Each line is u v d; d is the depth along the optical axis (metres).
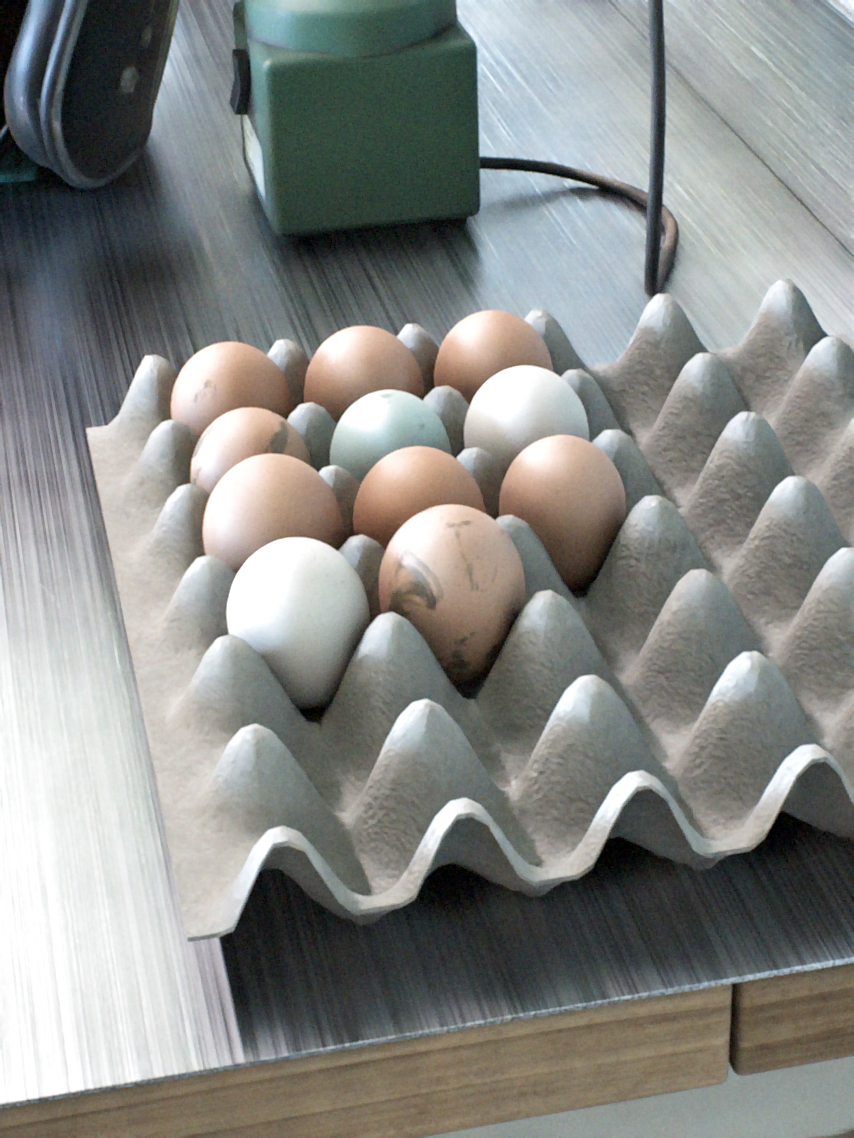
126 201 1.109
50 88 1.036
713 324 0.970
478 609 0.701
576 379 0.827
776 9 1.078
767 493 0.796
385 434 0.783
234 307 1.001
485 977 0.624
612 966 0.626
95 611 0.791
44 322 0.994
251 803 0.642
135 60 1.082
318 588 0.694
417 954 0.633
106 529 0.794
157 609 0.748
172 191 1.118
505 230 1.064
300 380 0.853
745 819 0.668
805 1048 0.646
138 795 0.700
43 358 0.963
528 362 0.833
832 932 0.635
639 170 1.122
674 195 1.093
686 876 0.658
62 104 1.044
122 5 1.054
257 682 0.686
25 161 1.147
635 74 1.240
